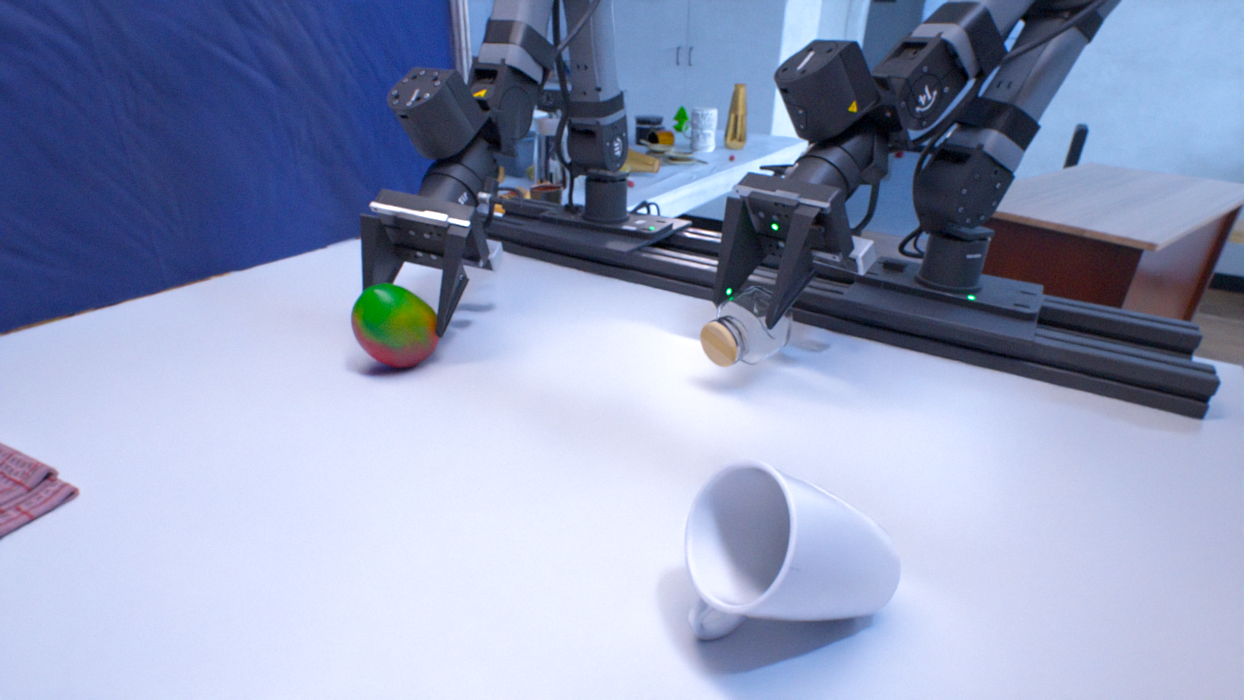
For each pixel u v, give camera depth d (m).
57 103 0.675
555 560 0.413
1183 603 0.394
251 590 0.385
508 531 0.436
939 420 0.577
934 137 0.683
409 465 0.499
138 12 0.715
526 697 0.328
